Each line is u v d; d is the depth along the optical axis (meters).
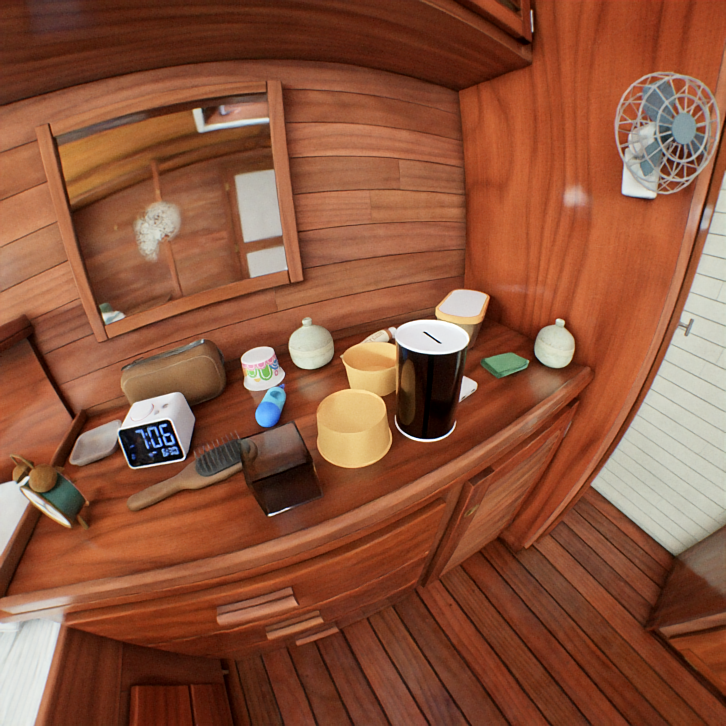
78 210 0.310
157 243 0.429
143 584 0.185
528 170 0.468
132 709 0.185
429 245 0.719
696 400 0.514
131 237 0.395
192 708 0.285
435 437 0.394
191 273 0.492
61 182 0.262
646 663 0.328
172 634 0.273
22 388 0.359
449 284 0.813
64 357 0.415
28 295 0.319
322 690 0.503
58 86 0.179
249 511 0.311
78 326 0.411
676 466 0.593
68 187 0.279
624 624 0.454
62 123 0.212
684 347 0.537
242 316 0.596
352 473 0.360
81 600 0.156
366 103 0.458
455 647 0.597
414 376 0.349
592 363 0.491
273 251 0.550
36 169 0.232
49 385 0.399
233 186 0.446
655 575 0.538
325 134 0.470
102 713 0.146
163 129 0.320
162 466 0.373
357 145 0.510
